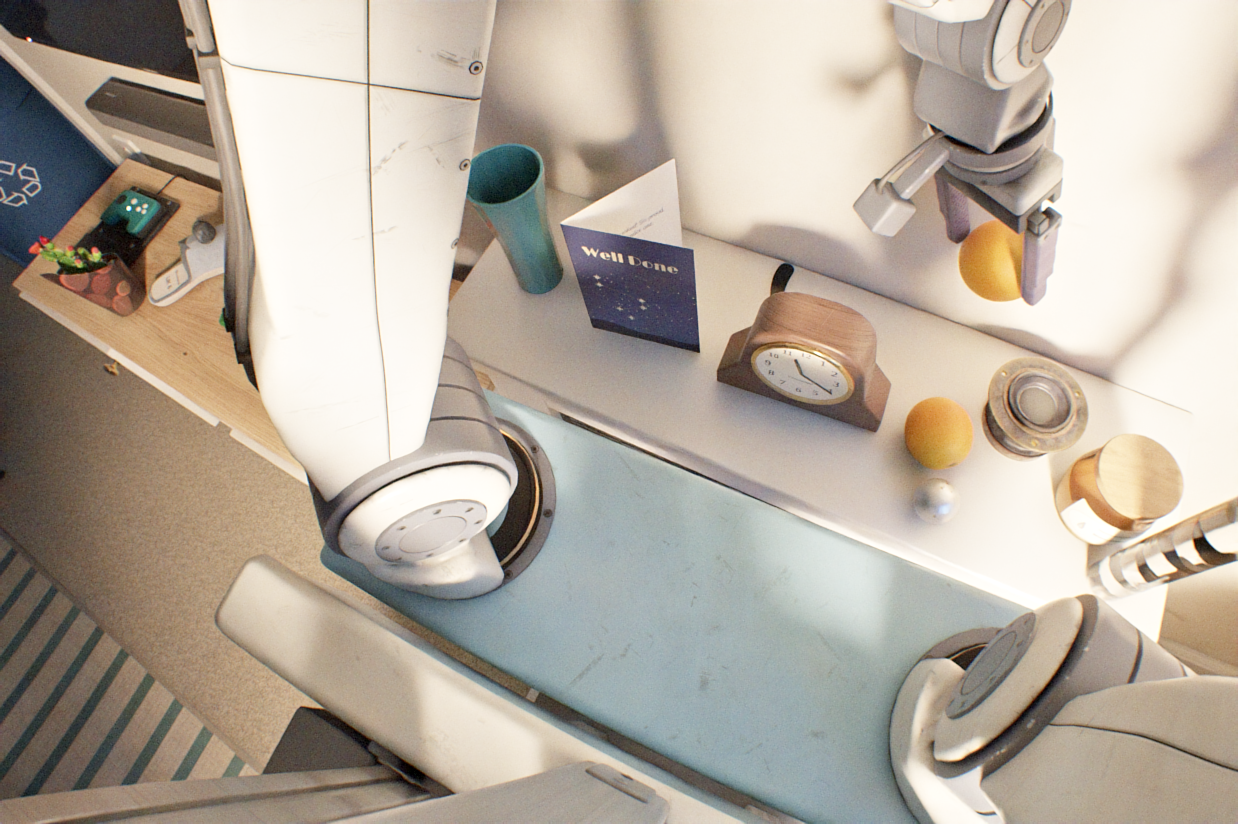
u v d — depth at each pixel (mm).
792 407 681
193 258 1196
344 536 321
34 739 1381
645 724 382
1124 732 172
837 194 635
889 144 552
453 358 365
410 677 334
